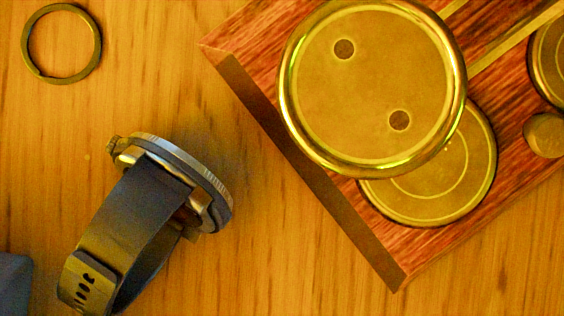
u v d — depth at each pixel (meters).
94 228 0.418
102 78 0.478
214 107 0.477
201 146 0.479
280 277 0.485
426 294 0.483
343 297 0.485
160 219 0.419
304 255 0.483
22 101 0.480
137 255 0.416
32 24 0.473
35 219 0.485
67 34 0.476
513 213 0.478
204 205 0.433
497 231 0.479
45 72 0.478
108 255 0.418
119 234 0.417
